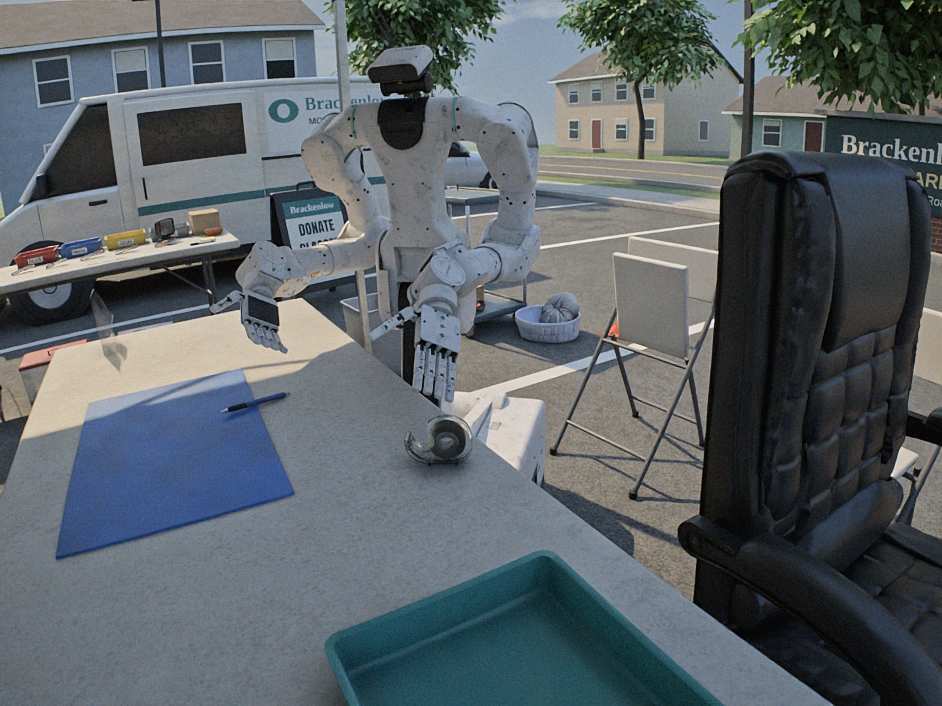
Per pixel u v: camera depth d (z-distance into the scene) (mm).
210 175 4634
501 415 1739
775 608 730
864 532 800
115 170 4264
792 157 611
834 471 768
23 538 648
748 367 680
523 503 735
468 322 1432
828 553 752
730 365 702
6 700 419
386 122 1203
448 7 11771
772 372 662
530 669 488
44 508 716
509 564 559
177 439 907
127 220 4418
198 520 705
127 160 4266
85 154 4086
